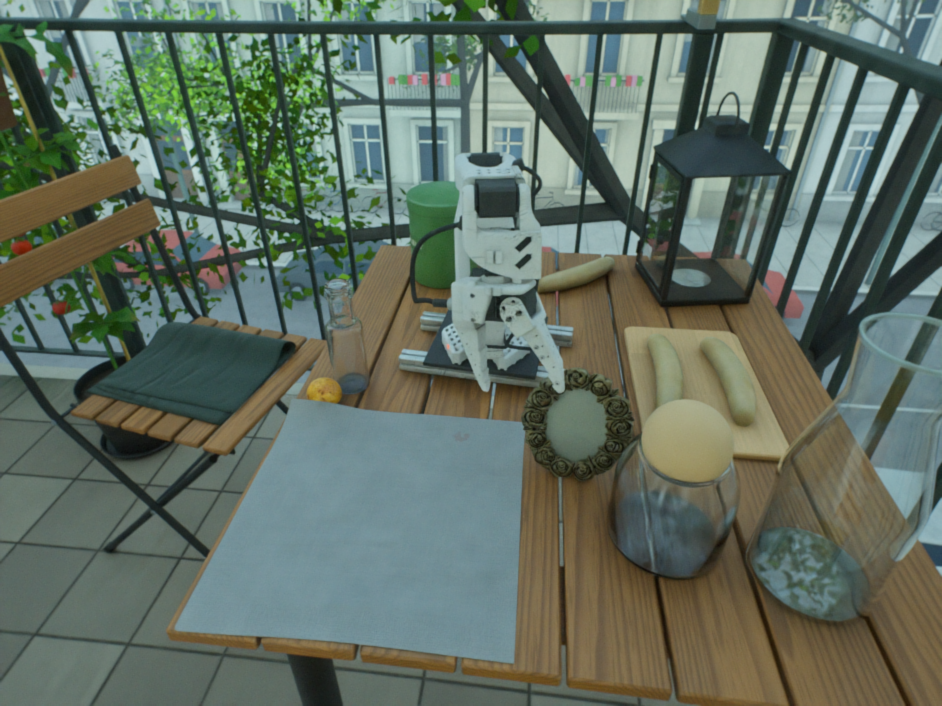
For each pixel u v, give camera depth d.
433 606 0.481
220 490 1.538
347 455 0.623
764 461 0.610
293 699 1.114
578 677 0.435
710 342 0.735
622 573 0.504
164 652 1.192
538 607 0.480
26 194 1.039
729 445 0.452
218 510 1.484
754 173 0.757
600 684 0.433
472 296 0.487
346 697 1.115
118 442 1.618
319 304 1.674
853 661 0.444
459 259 0.620
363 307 0.878
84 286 1.747
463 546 0.527
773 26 1.160
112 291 1.724
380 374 0.741
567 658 0.448
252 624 0.471
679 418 0.455
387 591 0.492
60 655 1.193
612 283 0.927
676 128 1.299
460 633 0.462
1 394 1.883
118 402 1.122
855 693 0.425
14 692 1.138
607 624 0.468
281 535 0.540
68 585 1.321
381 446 0.633
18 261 1.030
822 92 1.009
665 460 0.456
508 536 0.535
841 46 0.908
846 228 0.886
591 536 0.536
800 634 0.460
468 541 0.532
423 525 0.547
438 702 1.105
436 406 0.688
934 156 0.706
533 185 1.406
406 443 0.636
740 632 0.462
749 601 0.483
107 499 1.520
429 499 0.572
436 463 0.611
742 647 0.452
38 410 1.816
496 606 0.480
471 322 0.492
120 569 1.351
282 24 1.268
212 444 1.023
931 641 0.456
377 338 0.808
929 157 0.713
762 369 0.738
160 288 1.717
